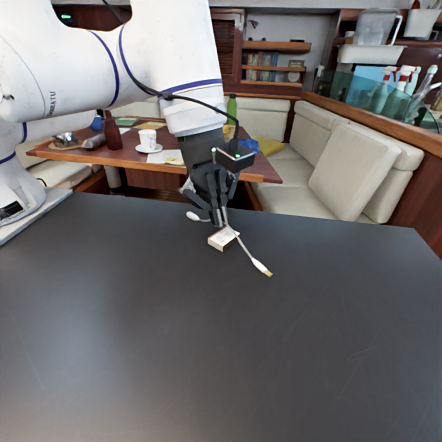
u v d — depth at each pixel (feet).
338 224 1.789
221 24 7.562
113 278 1.295
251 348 1.012
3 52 0.782
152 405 0.838
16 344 0.993
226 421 0.809
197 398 0.860
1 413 0.806
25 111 0.897
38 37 0.862
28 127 1.600
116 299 1.187
